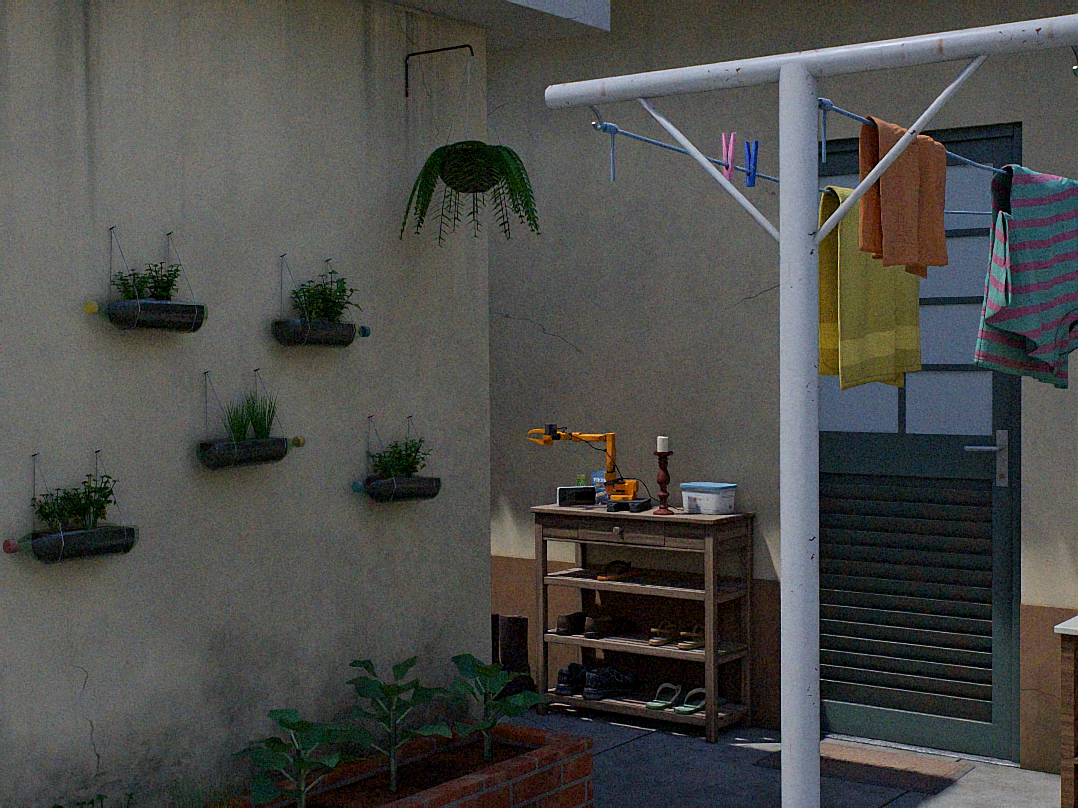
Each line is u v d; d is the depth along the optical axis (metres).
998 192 2.556
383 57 4.354
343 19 4.220
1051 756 5.001
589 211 6.021
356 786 4.154
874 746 5.357
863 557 5.447
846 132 5.370
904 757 5.172
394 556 4.419
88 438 3.548
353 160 4.259
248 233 3.944
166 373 3.732
